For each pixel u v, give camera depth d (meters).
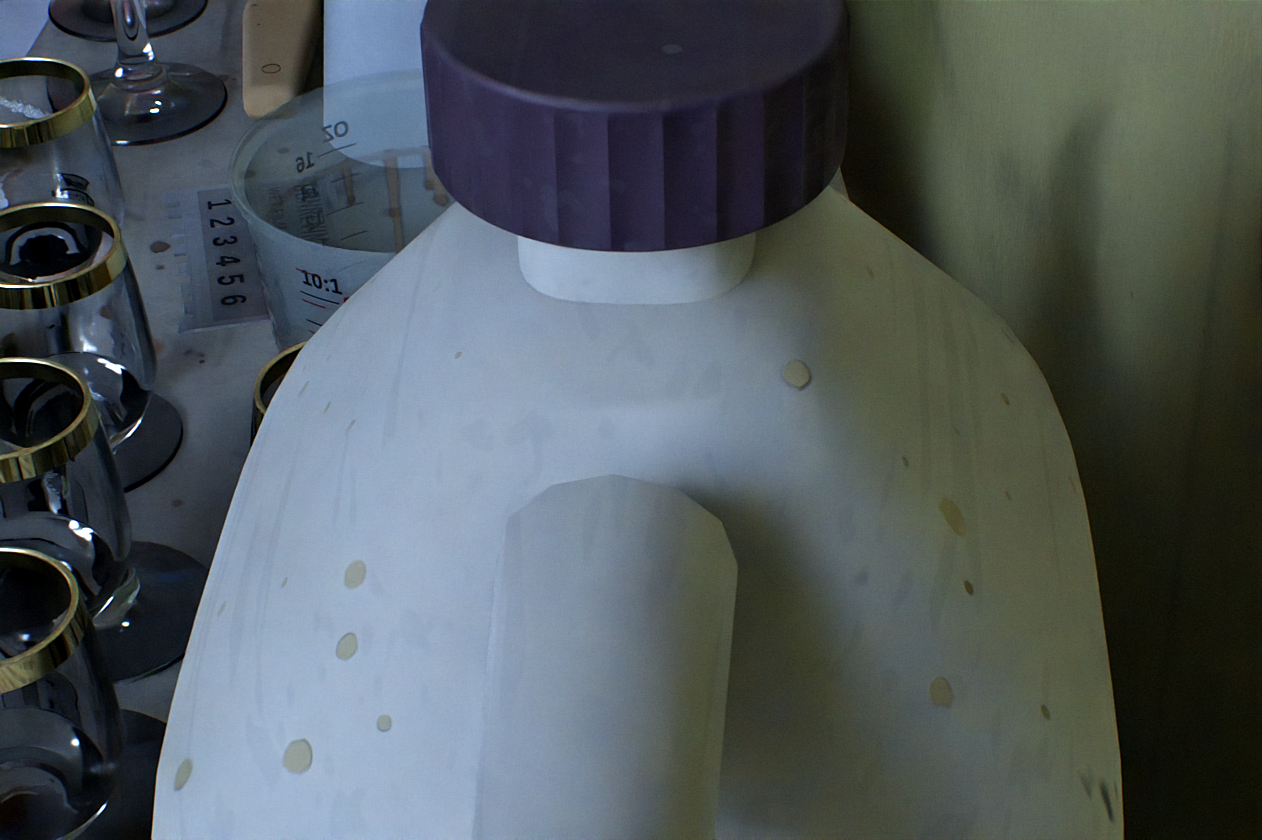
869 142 0.989
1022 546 0.326
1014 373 0.364
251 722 0.305
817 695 0.291
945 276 0.372
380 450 0.309
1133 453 0.608
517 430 0.297
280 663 0.305
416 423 0.305
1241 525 0.523
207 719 0.313
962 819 0.292
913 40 0.876
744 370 0.299
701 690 0.263
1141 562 0.607
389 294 0.345
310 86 0.898
